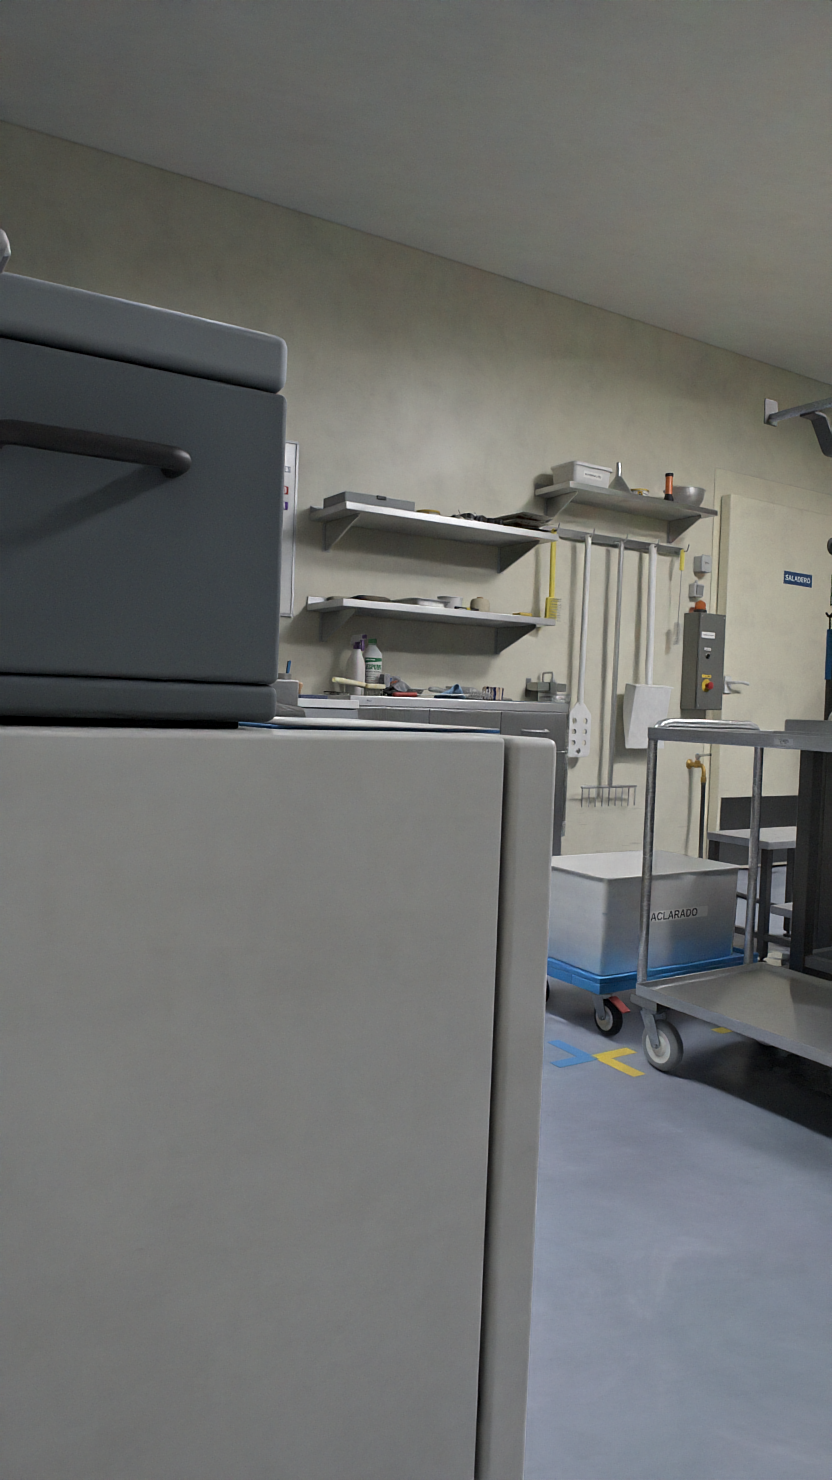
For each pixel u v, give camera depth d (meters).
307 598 4.147
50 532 0.658
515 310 4.654
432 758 0.738
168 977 0.638
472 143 3.506
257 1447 0.687
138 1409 0.640
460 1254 0.774
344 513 3.968
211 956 0.653
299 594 4.135
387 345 4.300
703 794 5.320
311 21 2.882
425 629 4.472
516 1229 0.803
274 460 0.740
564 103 3.245
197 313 3.846
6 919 0.584
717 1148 1.975
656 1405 1.222
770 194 3.765
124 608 0.687
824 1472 1.113
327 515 4.023
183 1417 0.657
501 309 4.612
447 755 0.745
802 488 5.820
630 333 5.045
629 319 5.037
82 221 3.598
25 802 0.587
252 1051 0.672
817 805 2.721
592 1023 2.753
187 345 0.701
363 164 3.672
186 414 0.703
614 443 5.020
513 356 4.660
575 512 4.905
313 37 2.954
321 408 4.148
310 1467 0.711
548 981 3.166
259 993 0.673
